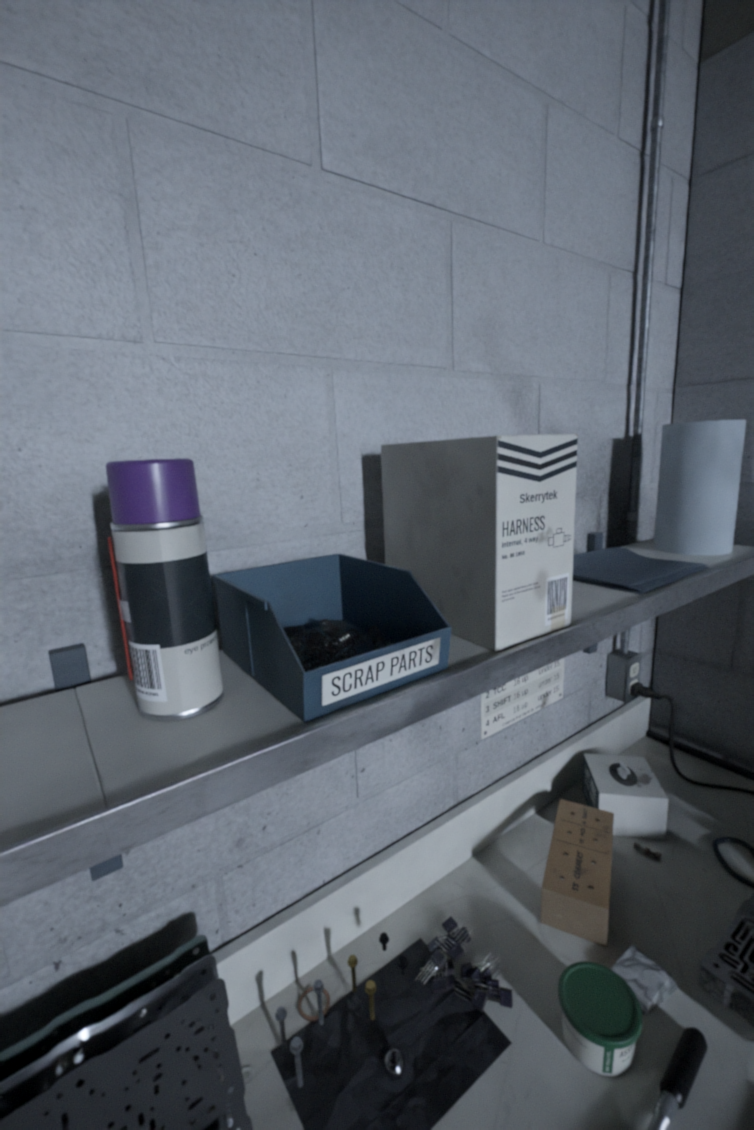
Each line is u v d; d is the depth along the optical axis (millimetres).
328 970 687
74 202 435
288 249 550
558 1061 574
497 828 902
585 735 1046
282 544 598
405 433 682
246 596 430
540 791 968
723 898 769
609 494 1007
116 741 362
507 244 742
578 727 1064
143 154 459
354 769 718
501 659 467
